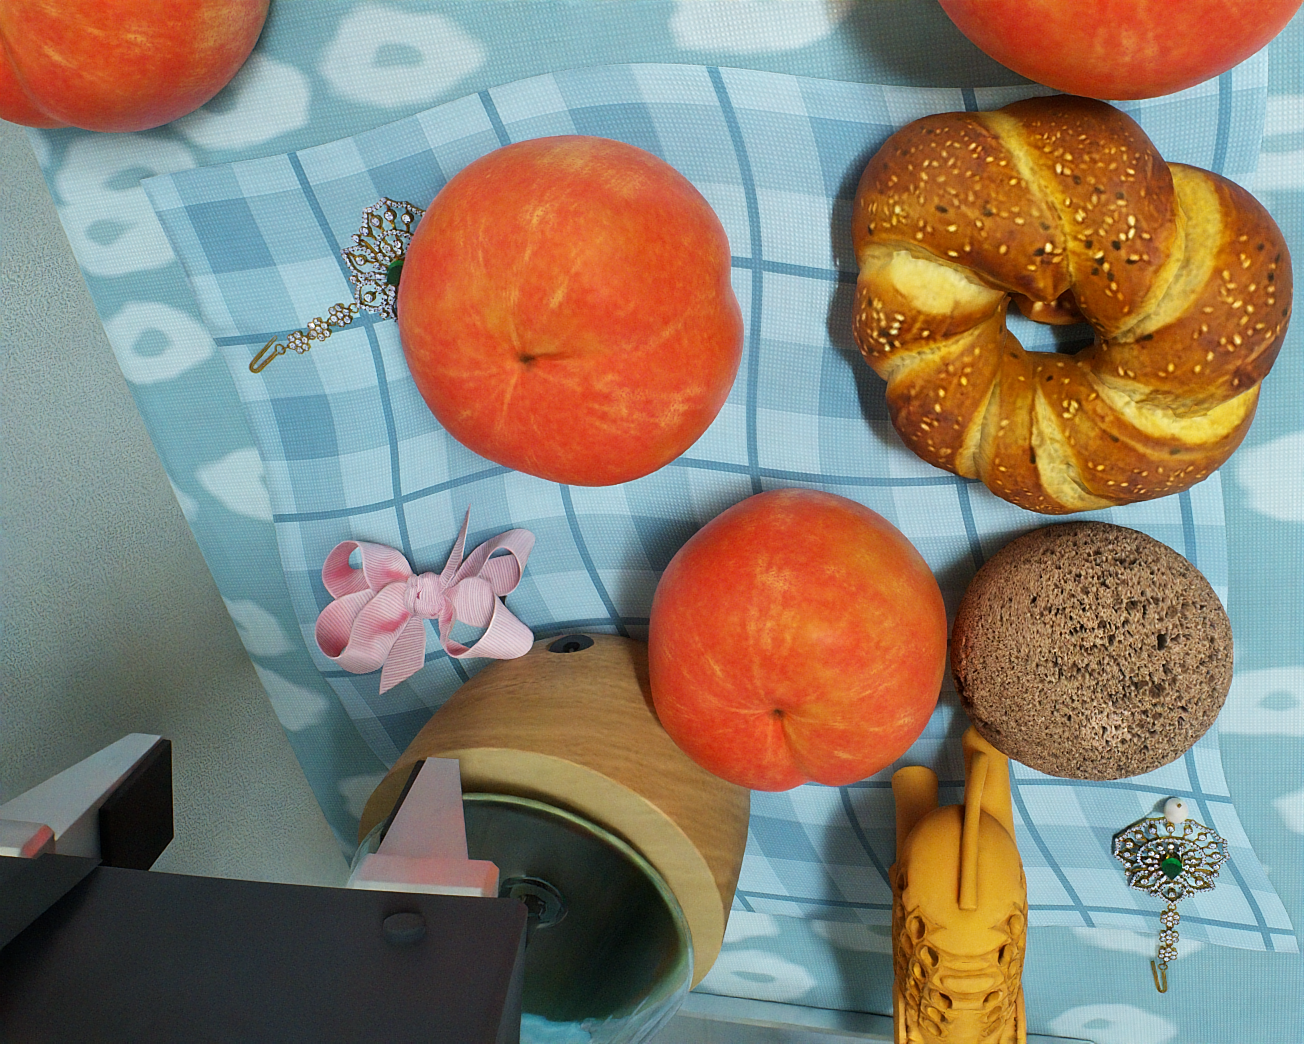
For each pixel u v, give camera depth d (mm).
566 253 278
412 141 343
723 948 491
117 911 183
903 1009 379
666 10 317
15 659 411
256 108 346
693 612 328
